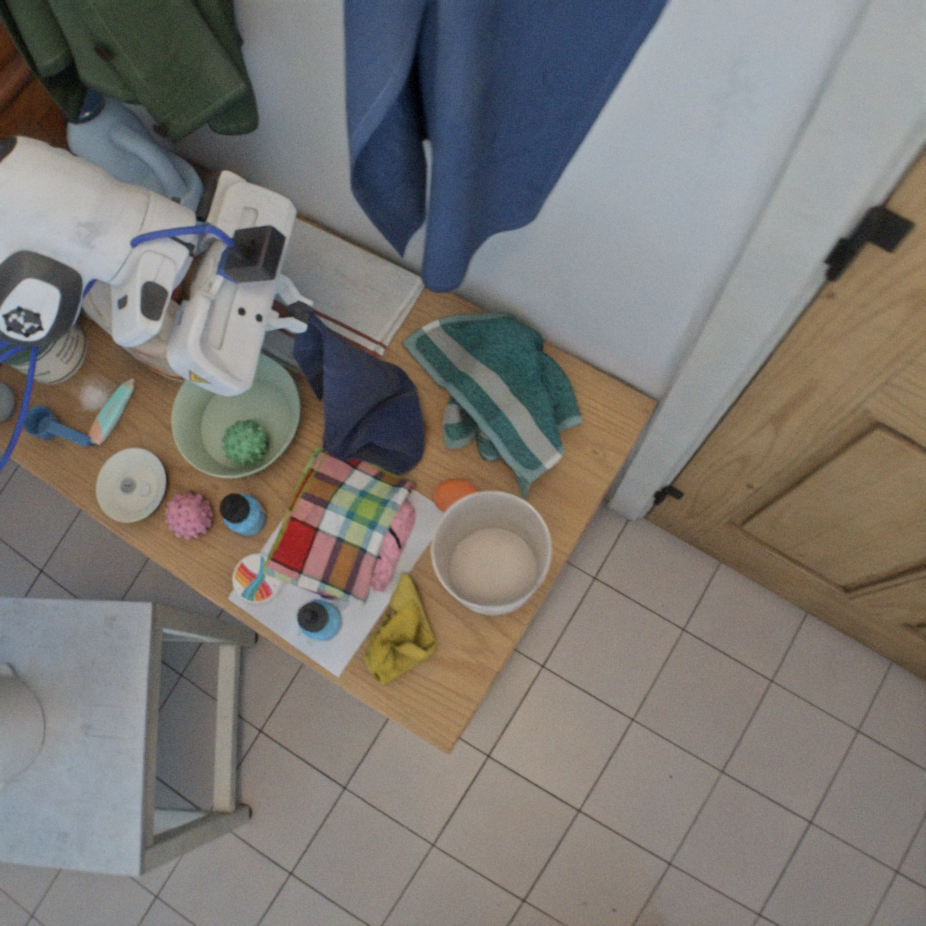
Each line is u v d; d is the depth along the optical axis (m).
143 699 1.095
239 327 0.727
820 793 1.482
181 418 1.072
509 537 1.038
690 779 1.509
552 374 1.062
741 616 1.578
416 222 0.813
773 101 0.527
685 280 0.795
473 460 1.071
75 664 1.113
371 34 0.507
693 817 1.490
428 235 0.713
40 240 0.611
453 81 0.547
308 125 0.934
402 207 0.771
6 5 0.623
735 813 1.486
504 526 1.025
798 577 1.404
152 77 0.657
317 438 1.093
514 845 1.501
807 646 1.554
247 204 0.736
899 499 0.940
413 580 1.037
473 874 1.493
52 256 0.626
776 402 0.906
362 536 1.017
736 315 0.768
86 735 1.087
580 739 1.543
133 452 1.088
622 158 0.680
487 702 1.573
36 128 1.072
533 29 0.557
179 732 1.595
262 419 1.099
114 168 1.007
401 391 1.096
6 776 1.059
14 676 1.105
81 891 1.525
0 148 0.582
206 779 1.569
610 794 1.513
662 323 0.899
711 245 0.719
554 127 0.667
